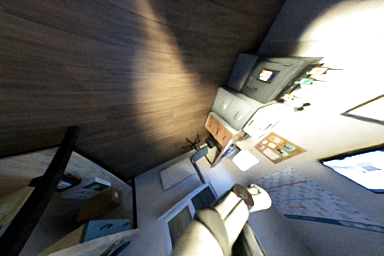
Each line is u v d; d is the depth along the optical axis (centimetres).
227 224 5.9
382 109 97.9
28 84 73.0
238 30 115.0
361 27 102.0
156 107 122.5
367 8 100.4
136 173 206.1
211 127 195.1
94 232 83.1
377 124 106.2
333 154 125.9
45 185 64.6
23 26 62.3
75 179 102.9
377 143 109.1
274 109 124.9
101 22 67.9
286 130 147.5
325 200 145.5
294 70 99.8
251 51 145.0
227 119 160.3
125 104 102.1
